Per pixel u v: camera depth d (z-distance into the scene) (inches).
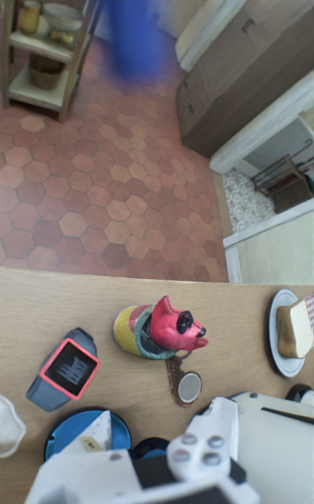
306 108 52.11
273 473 4.71
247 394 10.54
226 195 82.74
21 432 5.33
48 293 7.69
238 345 12.62
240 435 6.74
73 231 43.47
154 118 73.40
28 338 6.73
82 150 51.00
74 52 32.22
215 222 72.47
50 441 5.31
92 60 65.69
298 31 34.73
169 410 8.74
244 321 13.64
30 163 41.86
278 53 41.48
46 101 43.65
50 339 7.17
